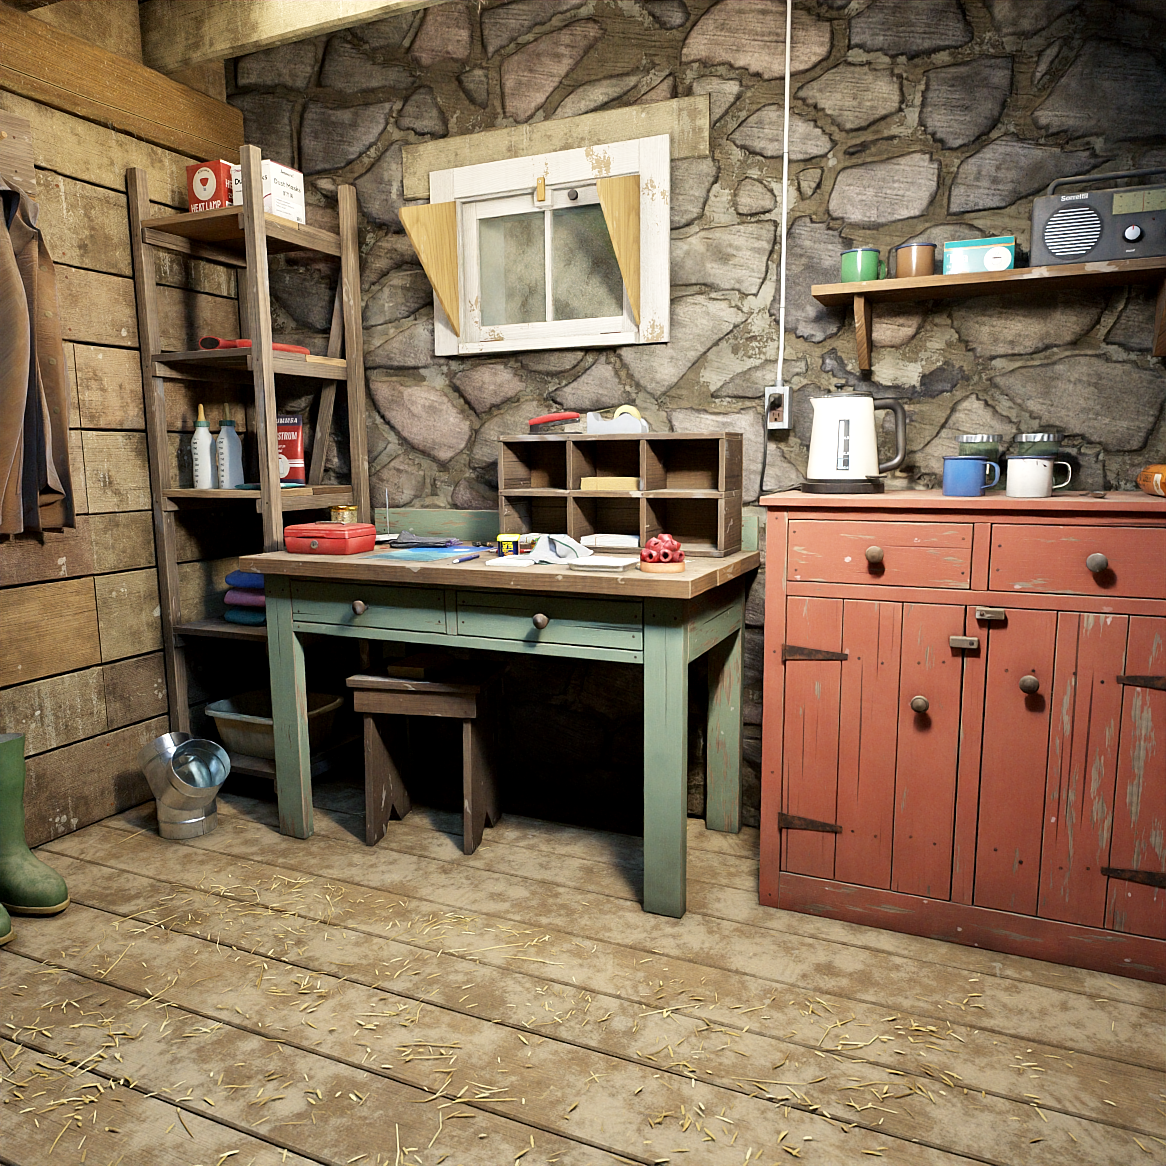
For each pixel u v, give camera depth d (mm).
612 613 1934
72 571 2402
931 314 2117
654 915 1990
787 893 1997
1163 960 1706
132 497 2558
